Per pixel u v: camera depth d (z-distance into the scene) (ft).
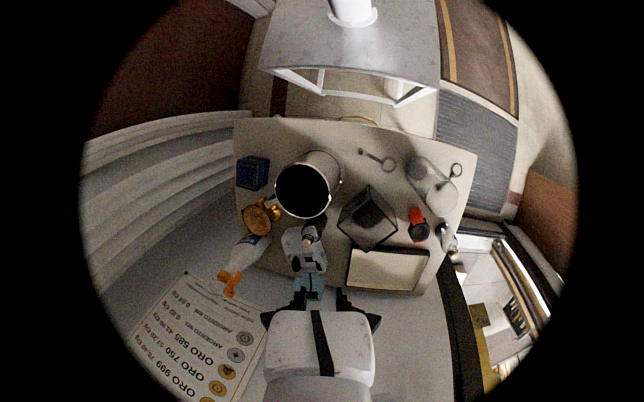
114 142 0.783
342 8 0.735
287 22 1.032
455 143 3.187
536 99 1.750
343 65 1.160
